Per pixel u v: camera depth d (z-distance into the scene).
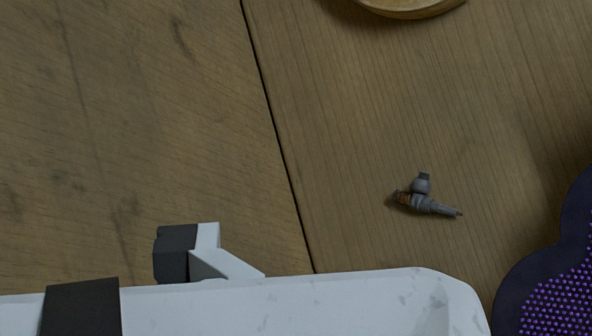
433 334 0.177
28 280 0.382
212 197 0.566
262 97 0.706
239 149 0.630
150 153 0.515
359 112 0.689
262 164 0.658
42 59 0.450
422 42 0.691
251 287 0.195
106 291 0.189
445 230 0.657
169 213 0.510
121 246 0.455
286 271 0.630
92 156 0.460
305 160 0.689
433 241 0.657
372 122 0.685
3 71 0.417
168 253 0.228
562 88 0.663
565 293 0.574
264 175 0.655
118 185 0.472
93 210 0.444
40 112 0.432
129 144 0.497
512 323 0.577
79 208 0.434
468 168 0.663
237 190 0.604
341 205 0.676
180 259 0.229
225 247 0.558
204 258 0.224
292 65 0.708
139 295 0.190
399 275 0.202
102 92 0.491
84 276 0.418
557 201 0.646
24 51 0.438
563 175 0.649
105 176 0.464
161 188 0.512
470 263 0.648
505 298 0.581
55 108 0.445
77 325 0.172
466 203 0.658
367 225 0.669
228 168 0.603
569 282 0.571
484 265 0.646
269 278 0.201
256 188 0.633
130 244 0.463
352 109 0.691
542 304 0.576
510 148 0.660
